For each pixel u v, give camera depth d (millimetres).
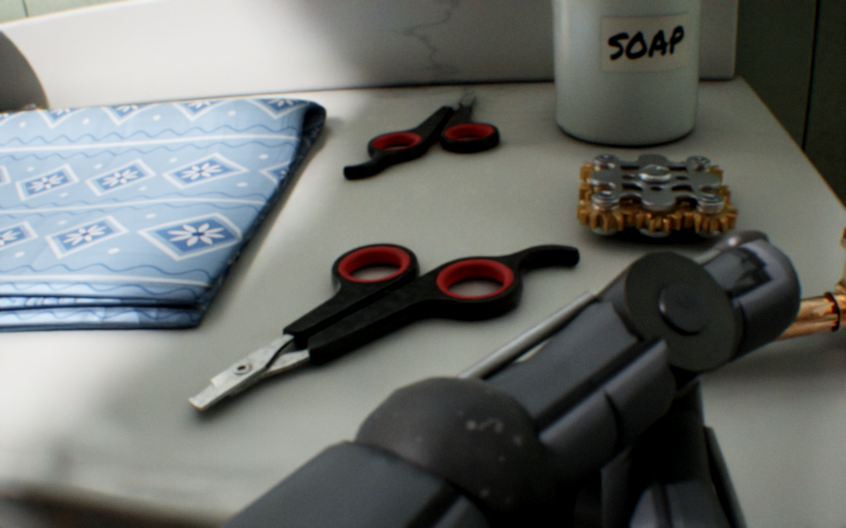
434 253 255
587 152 326
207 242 261
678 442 76
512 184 302
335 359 204
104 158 363
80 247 263
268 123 361
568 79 328
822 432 157
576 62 319
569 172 308
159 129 370
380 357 203
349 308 217
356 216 289
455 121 364
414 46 440
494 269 230
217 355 212
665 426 79
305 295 238
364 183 319
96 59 485
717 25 396
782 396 170
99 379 206
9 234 287
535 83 437
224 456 173
